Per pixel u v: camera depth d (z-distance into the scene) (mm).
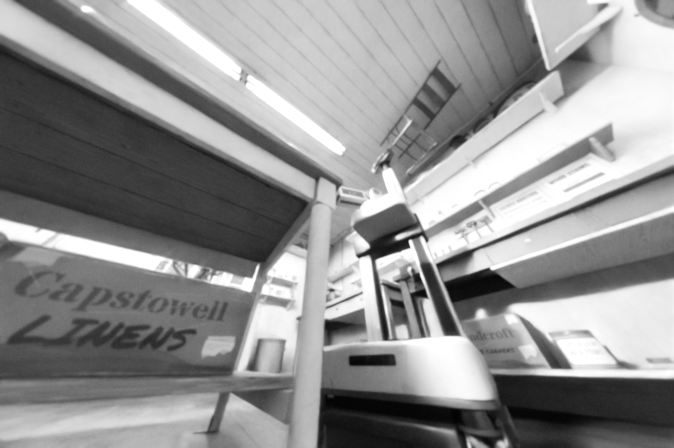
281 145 533
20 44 292
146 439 586
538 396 1063
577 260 933
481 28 1537
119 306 288
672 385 788
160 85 420
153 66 393
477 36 1582
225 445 544
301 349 304
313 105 1994
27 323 231
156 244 862
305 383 272
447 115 2067
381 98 1939
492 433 287
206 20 1508
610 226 742
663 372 570
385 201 911
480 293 1449
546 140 1509
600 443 573
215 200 709
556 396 1013
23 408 1004
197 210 755
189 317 335
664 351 830
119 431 656
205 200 709
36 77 409
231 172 607
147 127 494
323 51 1653
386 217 953
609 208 760
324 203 540
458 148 1907
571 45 1277
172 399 1305
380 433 362
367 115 2071
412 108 2013
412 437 331
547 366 808
